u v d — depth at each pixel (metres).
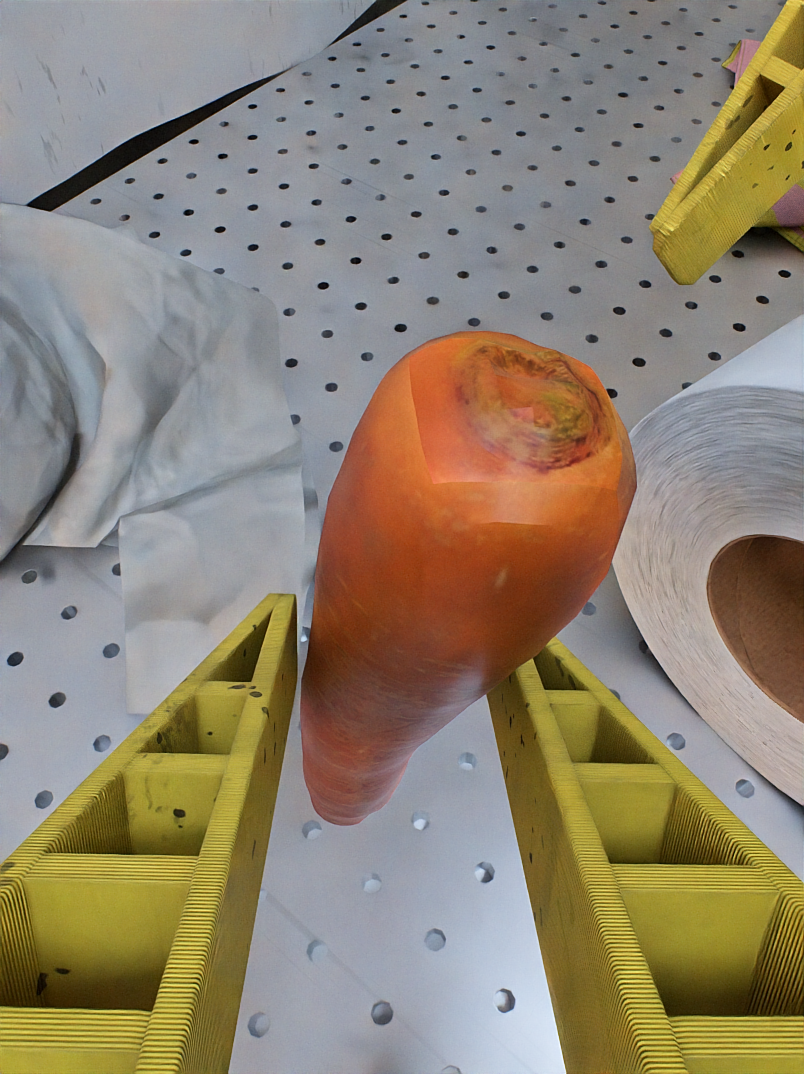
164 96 0.480
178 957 0.056
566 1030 0.068
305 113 0.491
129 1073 0.050
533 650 0.080
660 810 0.079
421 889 0.246
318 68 0.521
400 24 0.551
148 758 0.078
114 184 0.456
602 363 0.367
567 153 0.460
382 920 0.241
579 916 0.066
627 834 0.080
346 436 0.347
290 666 0.110
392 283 0.408
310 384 0.365
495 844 0.253
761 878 0.066
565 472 0.063
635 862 0.082
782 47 0.117
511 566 0.065
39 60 0.413
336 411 0.355
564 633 0.292
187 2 0.453
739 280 0.395
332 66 0.522
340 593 0.081
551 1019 0.226
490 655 0.077
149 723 0.083
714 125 0.120
